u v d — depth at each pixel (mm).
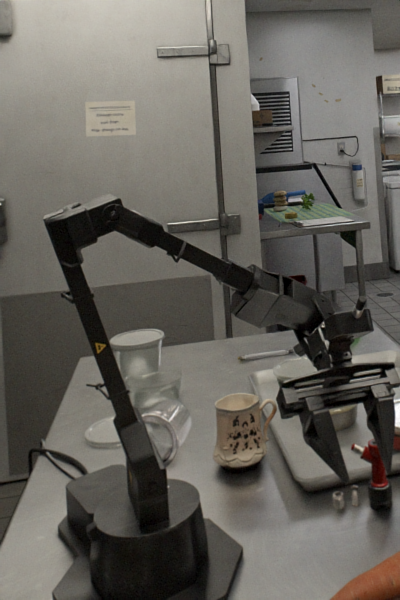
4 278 2835
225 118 3095
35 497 994
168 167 2990
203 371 1479
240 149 3103
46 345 2855
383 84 9041
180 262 2984
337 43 6093
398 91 9089
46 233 2876
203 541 801
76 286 761
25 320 2843
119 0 2978
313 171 5174
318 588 756
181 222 2982
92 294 767
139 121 2973
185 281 2983
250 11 5919
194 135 3019
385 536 843
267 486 981
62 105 2911
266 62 5955
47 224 749
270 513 911
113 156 2945
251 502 941
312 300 883
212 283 3008
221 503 944
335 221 3657
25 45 2891
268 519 897
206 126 3032
